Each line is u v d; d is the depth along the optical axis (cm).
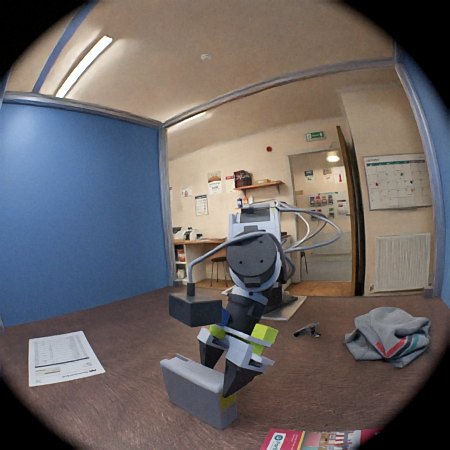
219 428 26.6
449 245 46.2
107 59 146.9
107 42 121.7
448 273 45.7
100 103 220.6
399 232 194.8
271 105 276.4
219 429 26.7
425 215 174.0
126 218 110.4
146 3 92.4
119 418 27.9
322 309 72.8
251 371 25.2
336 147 306.2
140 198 117.9
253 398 34.4
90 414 27.1
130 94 217.5
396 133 184.5
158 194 128.1
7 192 61.6
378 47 120.1
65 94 178.9
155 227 125.4
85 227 92.0
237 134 385.1
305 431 22.9
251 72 198.9
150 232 122.4
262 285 30.8
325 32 122.6
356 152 216.8
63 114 80.0
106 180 101.4
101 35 113.7
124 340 61.3
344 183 464.3
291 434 23.1
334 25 110.6
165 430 26.3
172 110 275.0
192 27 127.4
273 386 37.3
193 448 22.3
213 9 108.0
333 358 42.3
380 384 27.7
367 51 132.0
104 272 98.3
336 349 45.8
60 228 81.9
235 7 106.0
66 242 84.0
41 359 42.0
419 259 174.0
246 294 33.3
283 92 239.8
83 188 91.4
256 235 28.5
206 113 295.0
